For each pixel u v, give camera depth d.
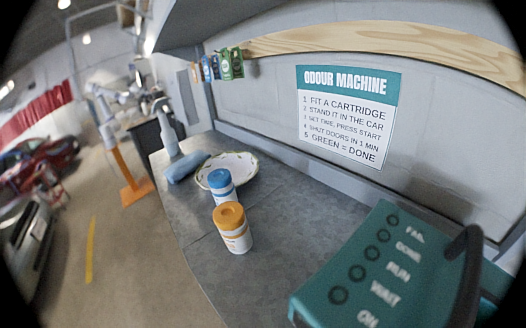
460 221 0.190
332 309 0.093
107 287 0.799
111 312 0.625
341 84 0.325
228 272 0.275
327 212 0.374
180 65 1.109
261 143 0.627
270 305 0.216
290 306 0.120
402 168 0.292
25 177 1.447
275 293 0.234
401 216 0.151
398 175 0.303
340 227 0.332
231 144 0.741
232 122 0.808
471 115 0.137
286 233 0.342
